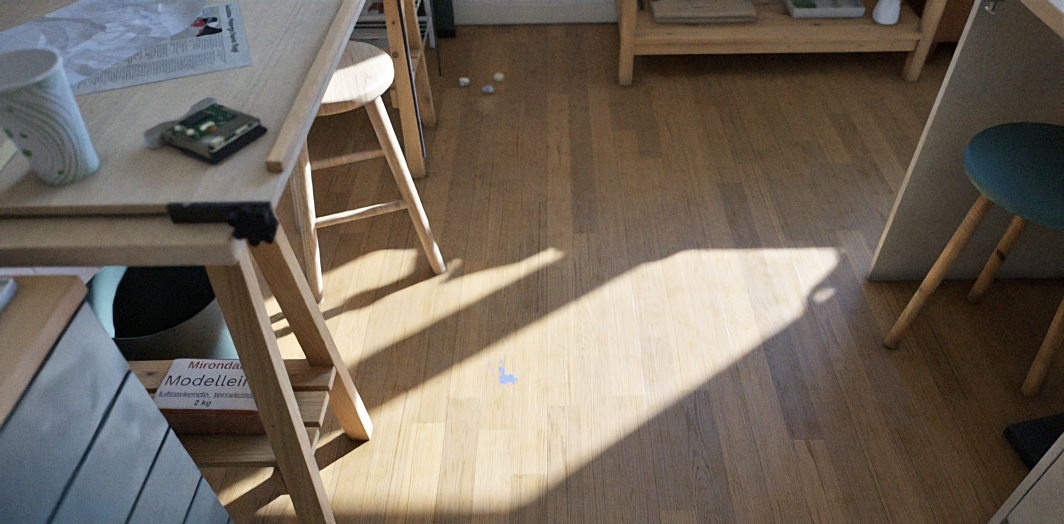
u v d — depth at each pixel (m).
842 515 1.277
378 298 1.678
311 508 1.105
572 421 1.426
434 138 2.160
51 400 0.642
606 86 2.371
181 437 1.089
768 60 2.487
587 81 2.396
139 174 0.724
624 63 2.321
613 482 1.328
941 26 2.322
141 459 0.779
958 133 1.421
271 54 0.907
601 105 2.285
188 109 0.813
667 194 1.950
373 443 1.394
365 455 1.375
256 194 0.698
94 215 0.705
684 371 1.513
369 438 1.395
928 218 1.571
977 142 1.298
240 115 0.769
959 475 1.331
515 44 2.594
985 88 1.352
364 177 2.021
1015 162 1.251
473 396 1.472
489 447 1.385
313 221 1.553
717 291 1.682
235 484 1.334
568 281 1.712
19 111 0.648
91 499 0.695
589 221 1.871
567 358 1.542
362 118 2.245
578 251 1.788
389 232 1.848
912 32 2.274
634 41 2.270
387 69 1.460
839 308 1.639
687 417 1.430
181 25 0.966
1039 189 1.196
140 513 0.775
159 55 0.907
